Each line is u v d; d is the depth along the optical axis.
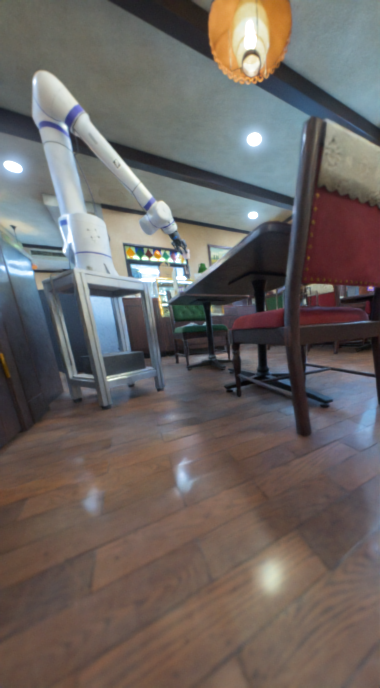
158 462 0.581
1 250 0.900
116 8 1.502
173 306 2.329
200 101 2.143
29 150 2.573
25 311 1.091
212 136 2.537
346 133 0.513
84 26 1.579
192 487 0.480
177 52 1.758
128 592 0.291
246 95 2.114
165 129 2.414
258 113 2.298
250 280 1.145
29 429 0.854
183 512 0.414
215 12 1.058
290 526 0.372
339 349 2.819
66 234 1.119
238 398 1.077
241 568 0.311
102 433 0.778
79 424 0.872
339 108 2.234
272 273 1.069
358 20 1.636
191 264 4.579
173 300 1.775
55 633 0.254
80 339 2.140
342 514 0.389
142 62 1.808
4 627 0.263
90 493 0.481
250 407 0.944
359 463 0.526
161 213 1.293
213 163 2.947
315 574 0.298
